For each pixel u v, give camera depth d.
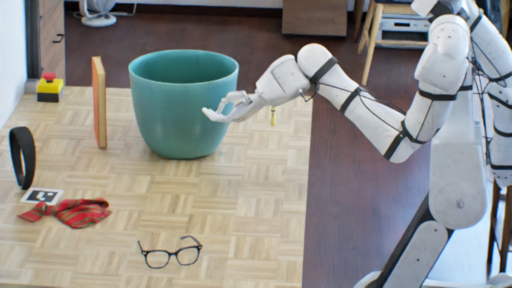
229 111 3.661
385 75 6.869
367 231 5.128
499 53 3.634
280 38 7.404
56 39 5.701
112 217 3.310
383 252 4.962
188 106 3.560
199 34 7.429
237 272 3.057
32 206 3.353
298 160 3.695
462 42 3.232
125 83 6.630
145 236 3.217
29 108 4.007
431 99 3.232
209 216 3.336
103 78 3.663
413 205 5.366
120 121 3.930
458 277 4.787
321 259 4.893
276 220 3.327
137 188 3.481
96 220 3.266
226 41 7.323
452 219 3.513
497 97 3.702
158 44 7.237
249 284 3.004
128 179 3.534
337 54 7.169
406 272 3.619
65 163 3.621
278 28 7.580
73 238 3.191
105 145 3.730
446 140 3.442
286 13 7.329
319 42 7.358
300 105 4.105
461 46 3.221
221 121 3.514
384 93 6.611
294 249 3.178
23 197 3.401
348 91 3.324
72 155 3.675
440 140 3.445
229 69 3.751
